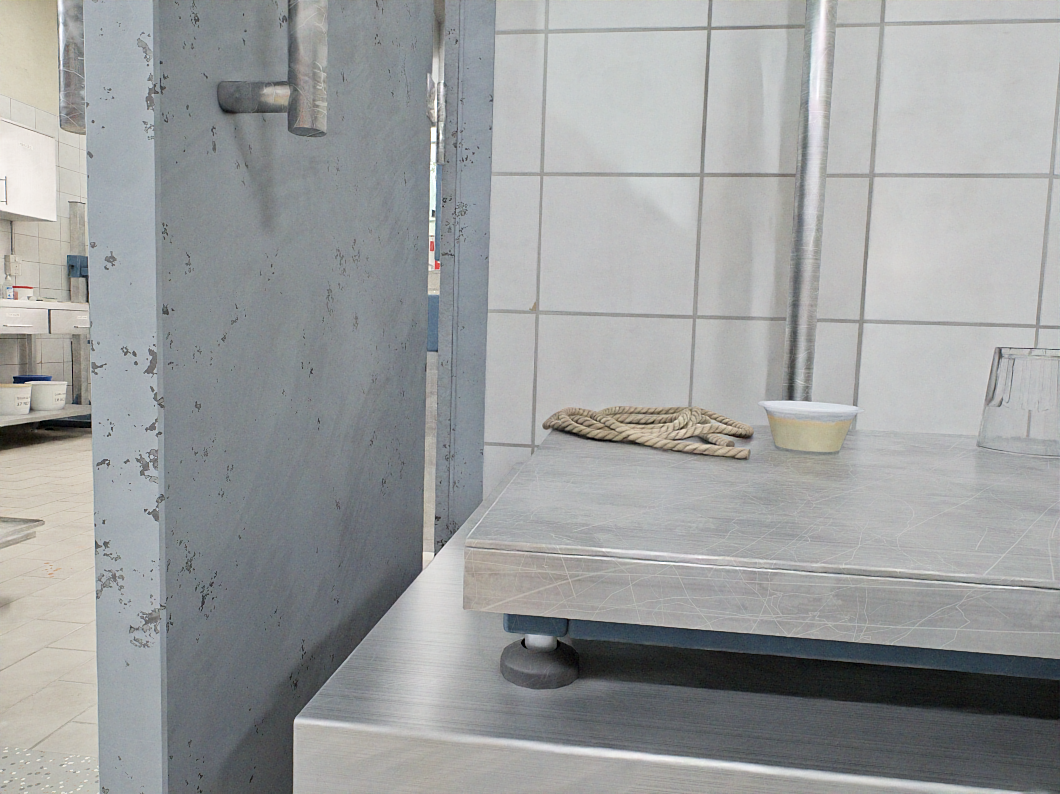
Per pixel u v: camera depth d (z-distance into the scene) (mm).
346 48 612
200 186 401
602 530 331
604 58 897
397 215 782
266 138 476
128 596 383
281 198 501
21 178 4491
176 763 400
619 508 375
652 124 896
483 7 907
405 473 858
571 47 901
